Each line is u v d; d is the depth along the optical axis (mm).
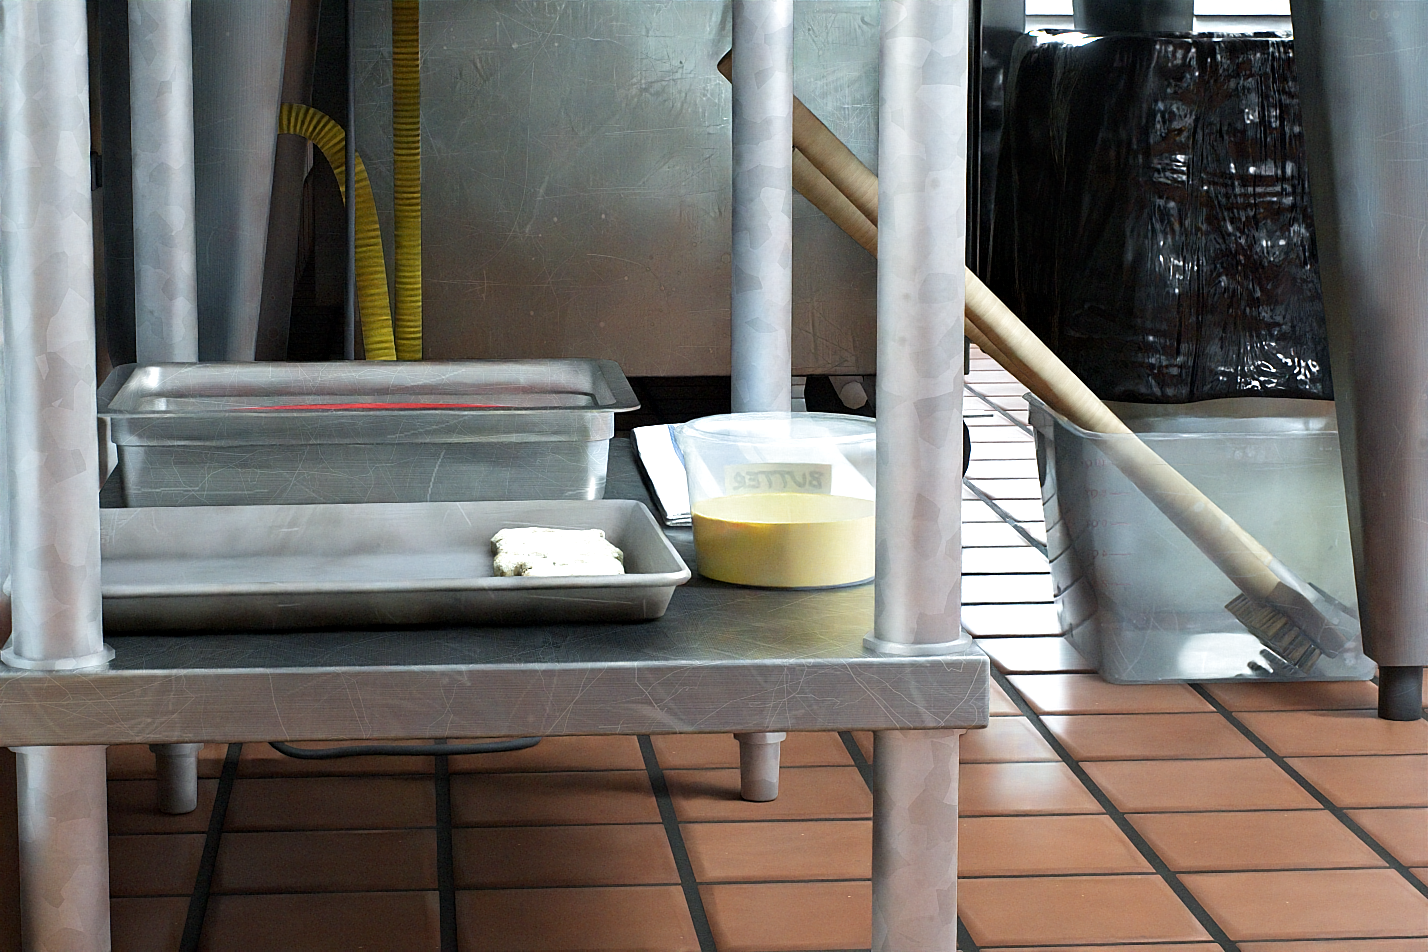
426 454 1904
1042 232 3058
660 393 4538
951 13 1480
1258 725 2492
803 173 2695
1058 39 3015
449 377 2130
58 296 1462
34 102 1448
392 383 2127
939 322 1498
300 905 1999
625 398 1940
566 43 3339
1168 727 2485
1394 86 2427
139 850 2127
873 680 1509
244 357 2381
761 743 2241
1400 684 2502
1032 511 3514
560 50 3340
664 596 1586
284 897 2017
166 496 1897
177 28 2139
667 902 2007
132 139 2157
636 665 1498
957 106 1489
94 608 1493
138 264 2164
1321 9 2428
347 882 2052
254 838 2157
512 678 1494
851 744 2434
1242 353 2848
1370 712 2538
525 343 3380
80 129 1461
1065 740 2442
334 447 1899
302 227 6601
